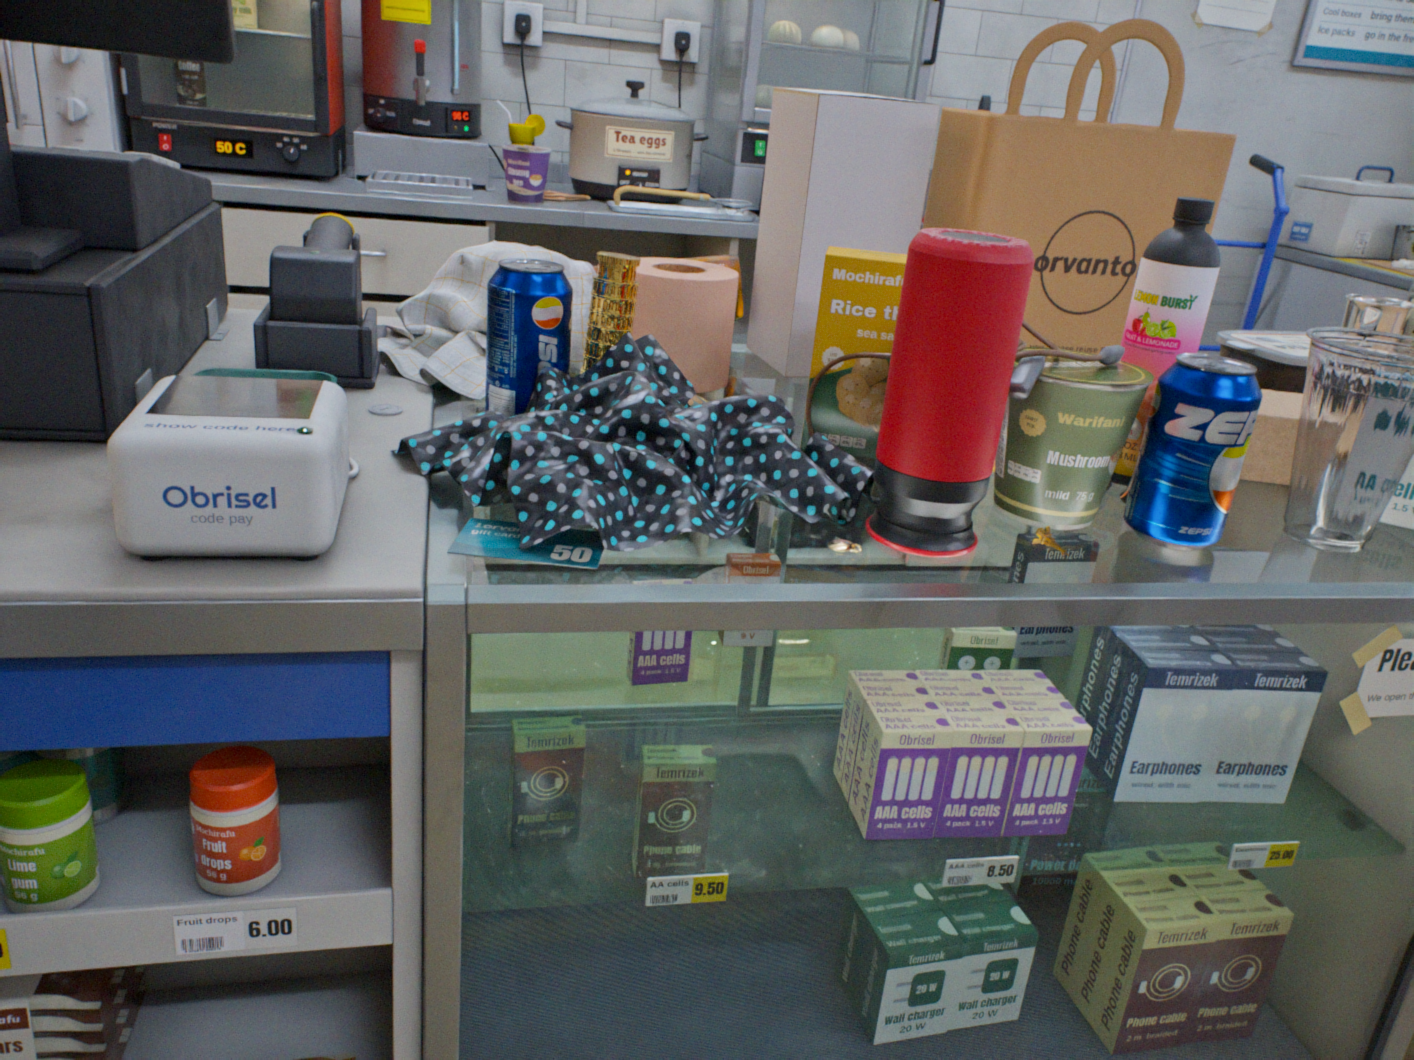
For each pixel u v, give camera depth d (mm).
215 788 657
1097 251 1075
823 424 871
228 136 2223
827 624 664
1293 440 894
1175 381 724
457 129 2394
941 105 2843
